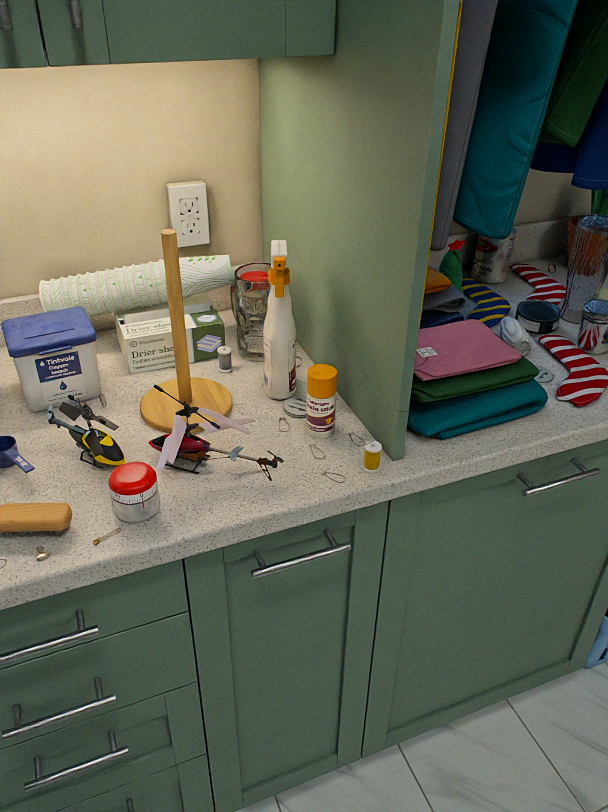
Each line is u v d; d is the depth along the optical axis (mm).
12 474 970
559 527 1269
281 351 1077
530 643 1479
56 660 936
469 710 1524
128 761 1137
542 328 1326
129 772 1145
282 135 1150
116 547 857
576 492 1227
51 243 1217
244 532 907
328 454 1017
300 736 1315
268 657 1136
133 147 1183
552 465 1140
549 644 1518
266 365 1112
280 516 917
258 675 1153
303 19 867
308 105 1025
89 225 1225
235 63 1174
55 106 1105
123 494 863
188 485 955
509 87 921
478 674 1464
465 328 1151
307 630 1138
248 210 1325
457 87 860
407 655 1307
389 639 1236
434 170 769
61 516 854
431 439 1051
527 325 1334
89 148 1158
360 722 1360
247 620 1062
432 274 1290
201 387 1142
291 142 1118
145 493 872
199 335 1208
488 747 1576
